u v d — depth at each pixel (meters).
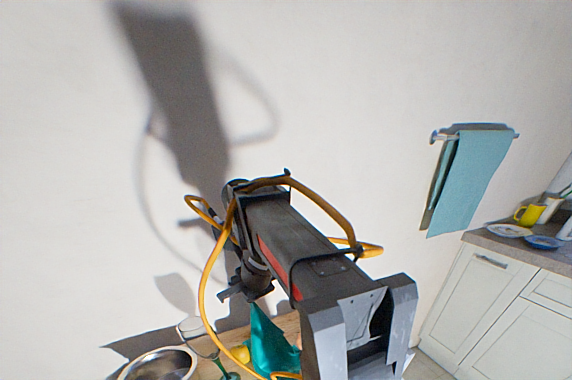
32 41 0.311
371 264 0.928
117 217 0.475
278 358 0.665
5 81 0.322
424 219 0.890
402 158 0.674
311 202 0.640
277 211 0.200
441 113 0.635
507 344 1.127
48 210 0.424
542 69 0.683
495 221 1.124
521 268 0.946
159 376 0.640
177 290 0.638
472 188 0.786
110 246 0.503
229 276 0.681
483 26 0.539
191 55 0.379
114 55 0.347
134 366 0.576
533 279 0.925
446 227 0.866
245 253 0.313
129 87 0.372
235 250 0.358
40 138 0.367
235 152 0.490
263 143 0.501
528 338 1.033
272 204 0.209
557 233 0.980
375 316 0.166
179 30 0.357
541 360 1.021
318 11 0.408
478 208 0.995
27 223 0.424
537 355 1.028
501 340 1.146
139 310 0.628
